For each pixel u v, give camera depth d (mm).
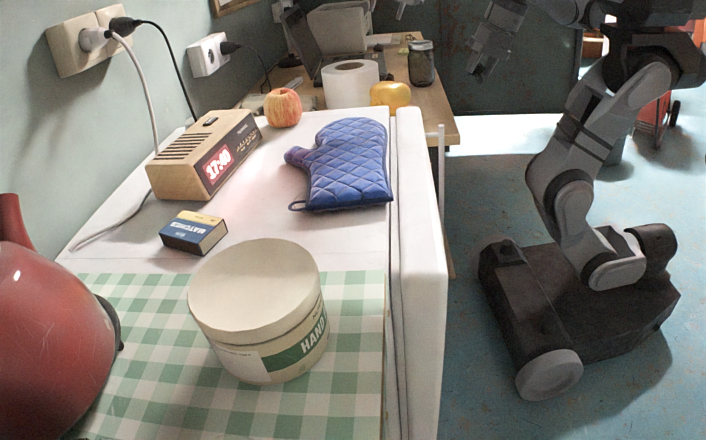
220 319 267
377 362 309
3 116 416
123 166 696
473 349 1283
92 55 540
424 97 1100
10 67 419
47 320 244
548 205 945
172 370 315
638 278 1099
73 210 560
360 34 1571
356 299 368
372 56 1458
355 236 476
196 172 551
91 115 603
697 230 1588
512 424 1045
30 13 440
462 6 1949
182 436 264
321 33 1583
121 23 574
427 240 463
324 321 317
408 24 2028
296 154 615
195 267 457
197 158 558
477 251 1434
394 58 1498
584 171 909
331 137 647
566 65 2077
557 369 988
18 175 448
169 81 857
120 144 686
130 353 332
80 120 575
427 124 943
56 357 240
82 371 259
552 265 1319
